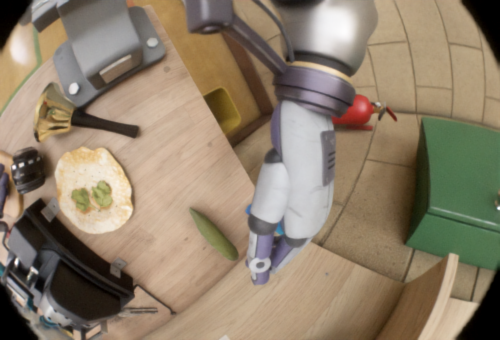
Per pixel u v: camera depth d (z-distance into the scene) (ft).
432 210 0.417
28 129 0.230
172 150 0.768
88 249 0.494
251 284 0.993
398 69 1.403
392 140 1.498
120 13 0.267
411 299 0.268
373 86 1.961
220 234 0.916
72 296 0.204
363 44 0.207
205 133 0.864
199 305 0.948
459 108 0.756
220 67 3.578
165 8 2.253
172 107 0.724
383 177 1.225
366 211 1.086
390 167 1.252
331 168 0.352
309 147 0.304
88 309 0.228
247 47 0.237
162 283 0.806
